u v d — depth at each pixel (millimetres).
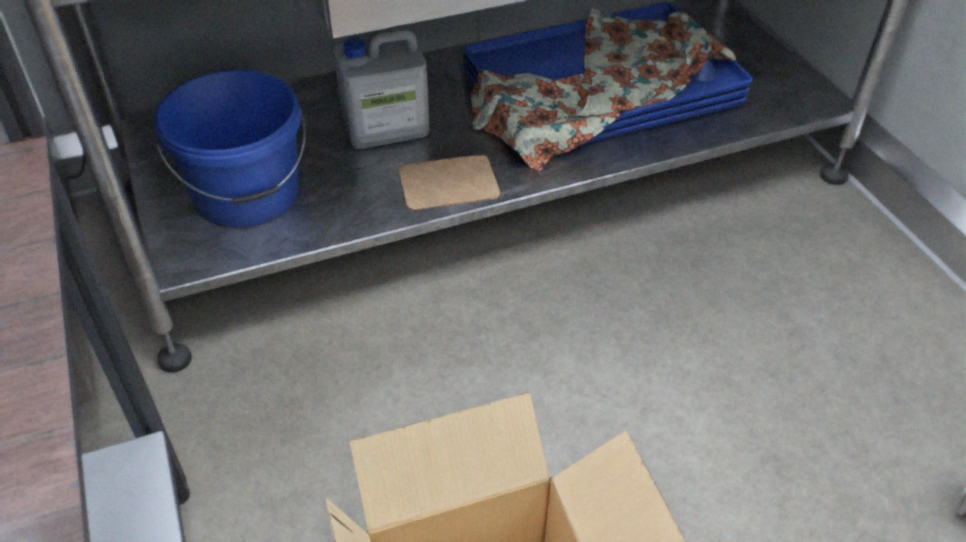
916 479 1777
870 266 2185
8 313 929
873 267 2183
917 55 2156
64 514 771
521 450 1446
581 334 2029
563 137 2071
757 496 1748
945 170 2168
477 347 2001
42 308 934
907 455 1815
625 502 1368
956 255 2139
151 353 1983
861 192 2375
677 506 1732
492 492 1439
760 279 2152
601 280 2146
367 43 2084
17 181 1073
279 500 1735
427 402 1897
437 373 1950
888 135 2305
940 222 2159
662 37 2378
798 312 2080
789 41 2585
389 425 1856
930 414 1885
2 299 942
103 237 2236
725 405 1897
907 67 2196
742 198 2355
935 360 1985
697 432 1850
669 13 2468
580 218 2297
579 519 1398
